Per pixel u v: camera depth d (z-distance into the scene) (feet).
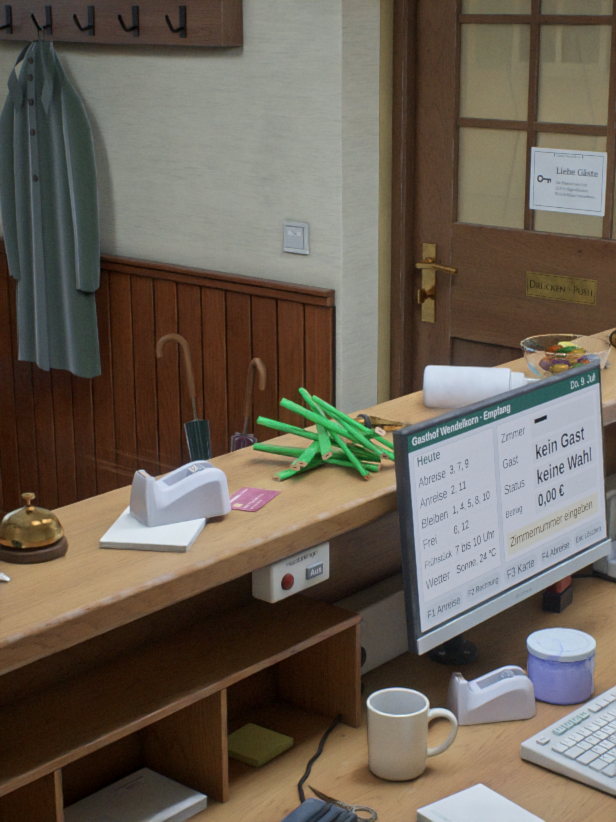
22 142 14.234
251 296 13.293
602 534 7.682
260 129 12.856
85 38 13.681
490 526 6.915
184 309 13.855
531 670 7.044
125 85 13.839
